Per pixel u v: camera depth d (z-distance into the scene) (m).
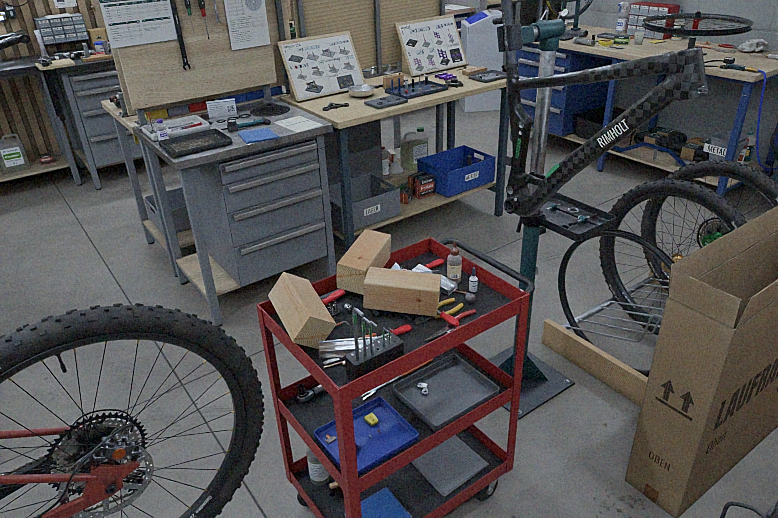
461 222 3.922
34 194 4.572
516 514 2.042
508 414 2.440
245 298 3.241
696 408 1.795
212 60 2.982
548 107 1.998
